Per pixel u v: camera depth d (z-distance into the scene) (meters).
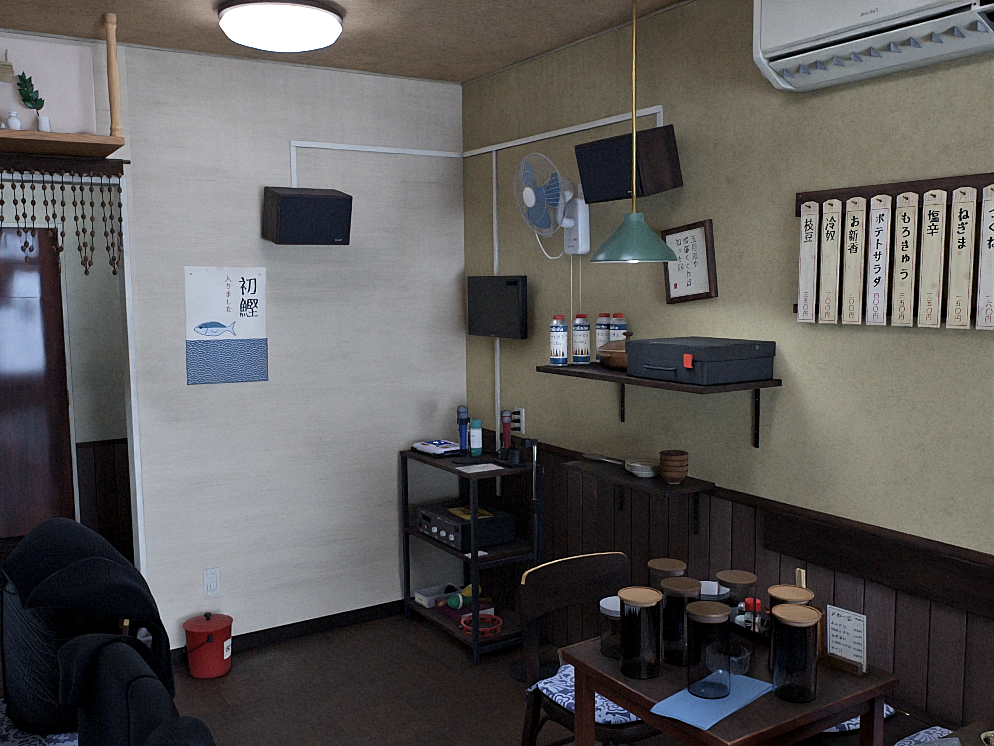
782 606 2.204
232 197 4.043
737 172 3.122
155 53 3.824
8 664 2.095
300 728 3.486
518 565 4.458
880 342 2.702
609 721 2.531
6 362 5.001
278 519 4.280
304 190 4.036
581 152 3.384
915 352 2.610
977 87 2.410
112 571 2.114
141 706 1.585
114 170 3.731
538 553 4.175
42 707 2.078
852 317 2.744
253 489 4.204
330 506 4.415
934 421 2.575
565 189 3.731
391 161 4.435
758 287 3.078
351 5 3.283
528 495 4.343
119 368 5.314
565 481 4.084
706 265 3.251
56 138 3.277
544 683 2.760
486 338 4.569
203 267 4.000
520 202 3.873
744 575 2.424
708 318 3.282
